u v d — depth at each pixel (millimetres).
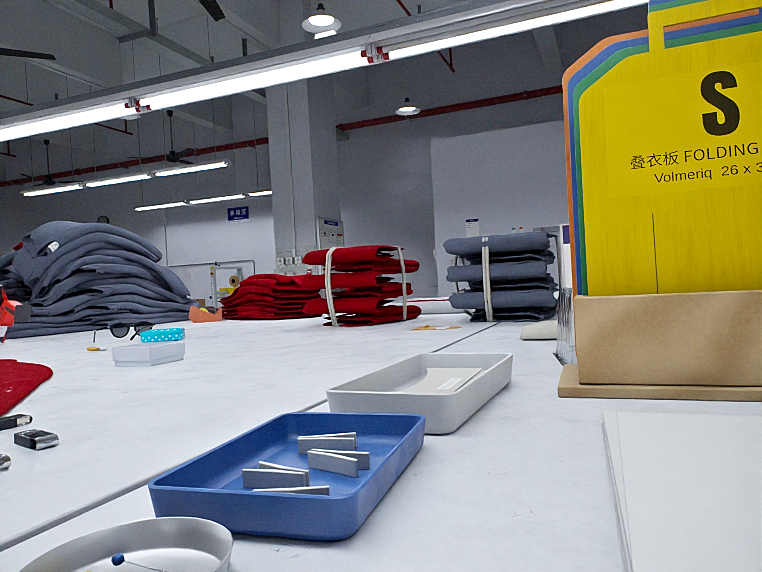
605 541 265
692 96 578
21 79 9208
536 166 6303
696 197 569
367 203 9799
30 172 12896
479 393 523
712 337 535
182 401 668
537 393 602
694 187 571
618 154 598
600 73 640
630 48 631
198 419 567
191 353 1208
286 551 271
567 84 710
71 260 2325
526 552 258
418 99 9412
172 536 273
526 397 585
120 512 333
